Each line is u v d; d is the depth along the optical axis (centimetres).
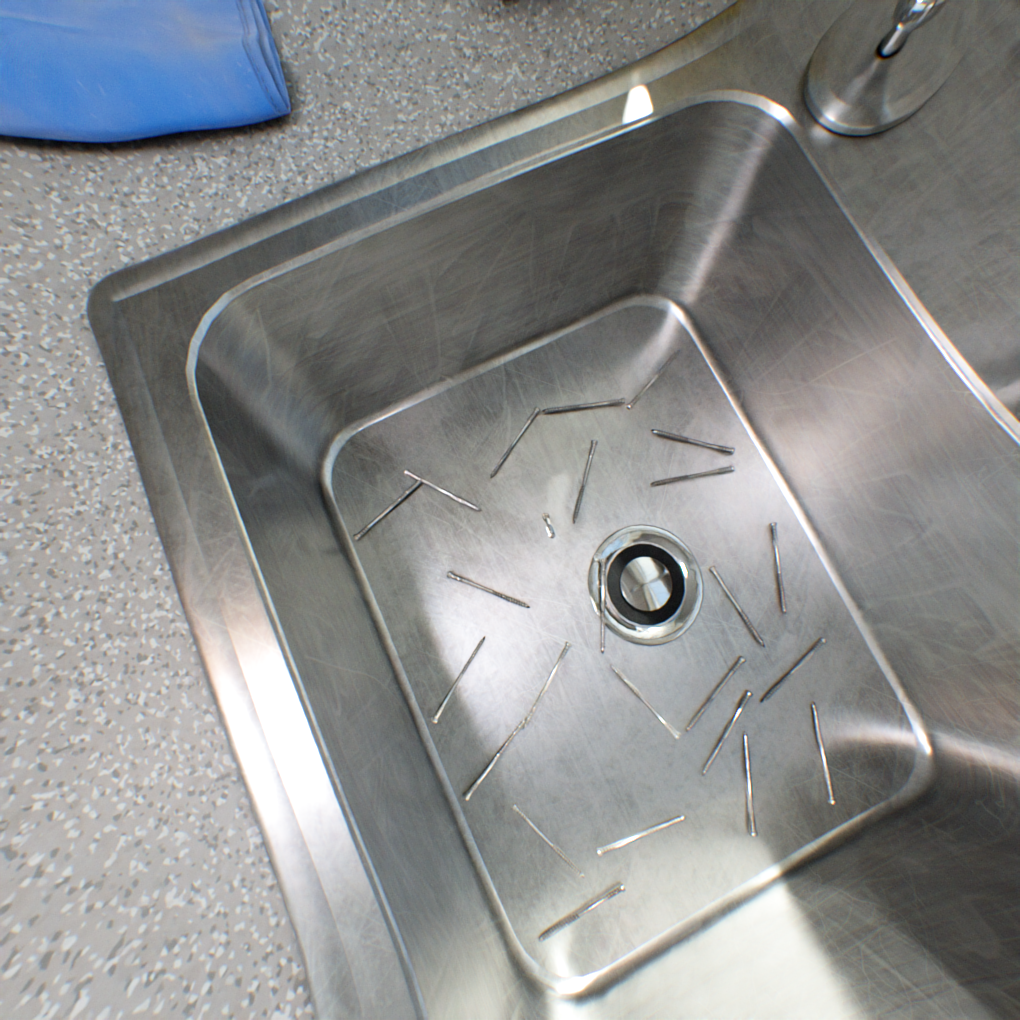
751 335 42.8
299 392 39.3
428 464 46.0
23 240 30.5
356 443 46.3
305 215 30.9
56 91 30.7
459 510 45.1
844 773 41.1
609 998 36.5
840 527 42.0
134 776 24.8
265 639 25.9
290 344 35.4
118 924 23.7
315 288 32.5
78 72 30.7
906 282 30.5
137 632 26.1
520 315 44.3
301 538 35.1
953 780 39.7
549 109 32.6
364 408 45.4
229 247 30.4
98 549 27.0
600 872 39.5
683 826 40.2
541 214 35.8
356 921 23.4
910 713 42.0
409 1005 22.8
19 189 31.1
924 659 39.3
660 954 37.8
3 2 31.7
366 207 31.1
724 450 46.1
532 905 39.0
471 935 32.0
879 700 42.3
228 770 24.9
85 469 27.9
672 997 34.4
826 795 40.7
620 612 43.5
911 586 37.8
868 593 41.9
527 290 42.0
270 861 24.1
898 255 30.8
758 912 37.1
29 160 31.5
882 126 32.1
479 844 39.8
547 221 36.6
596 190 36.1
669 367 48.1
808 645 43.1
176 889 23.8
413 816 32.1
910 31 31.7
